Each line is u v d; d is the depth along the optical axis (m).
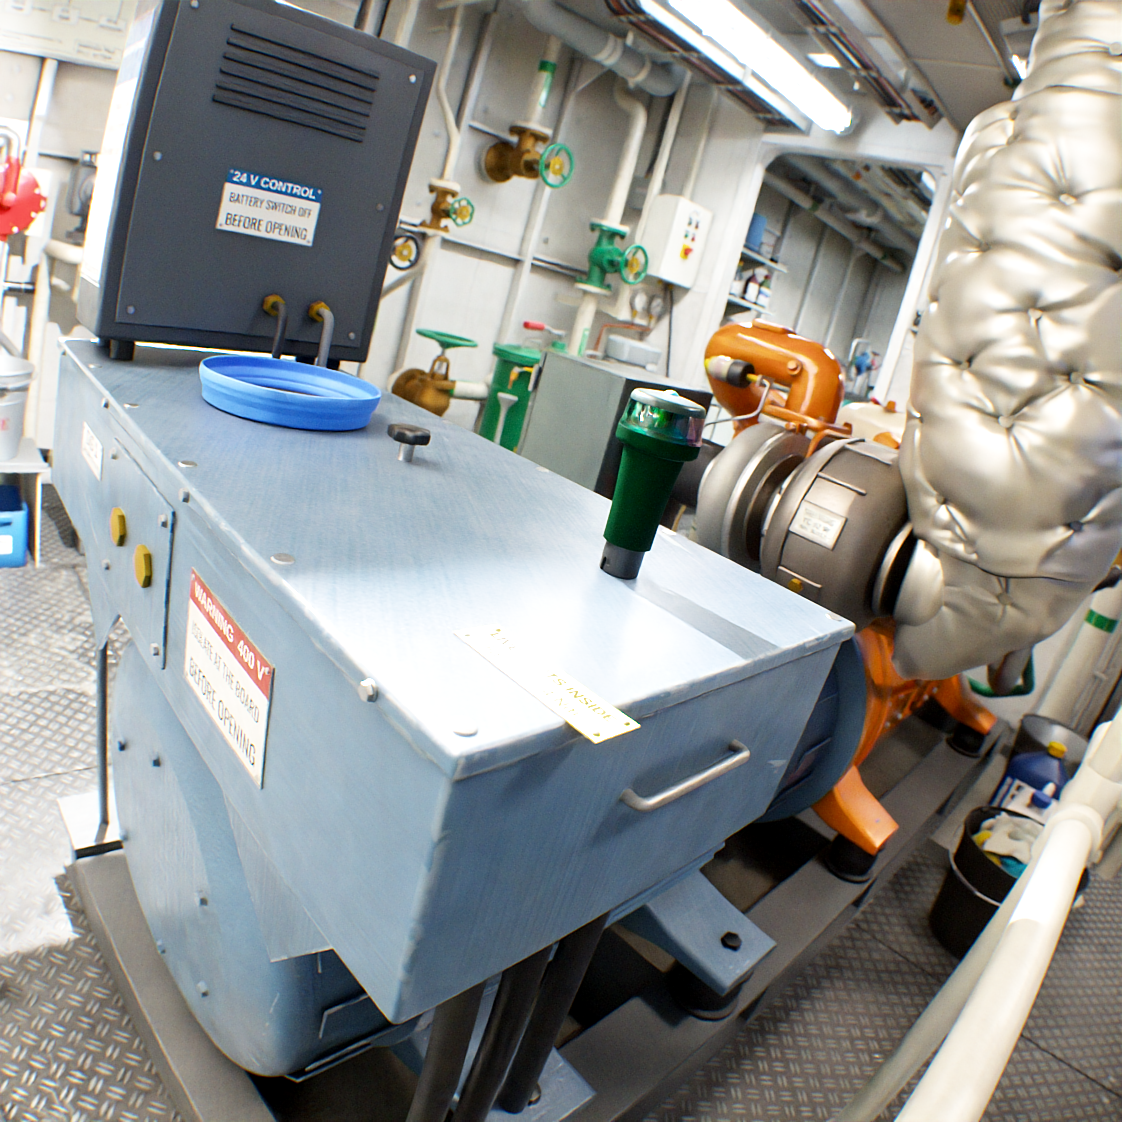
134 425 0.554
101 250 0.693
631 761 0.386
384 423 0.772
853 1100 0.861
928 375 0.925
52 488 2.431
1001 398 0.827
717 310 3.500
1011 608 0.895
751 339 1.302
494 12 2.848
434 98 2.849
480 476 0.669
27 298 2.160
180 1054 0.731
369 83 0.788
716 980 0.923
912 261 5.790
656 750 0.401
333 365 0.946
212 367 0.718
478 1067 0.577
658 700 0.369
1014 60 1.653
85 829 0.981
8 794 1.149
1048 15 0.782
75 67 1.936
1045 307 0.775
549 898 0.390
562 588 0.466
